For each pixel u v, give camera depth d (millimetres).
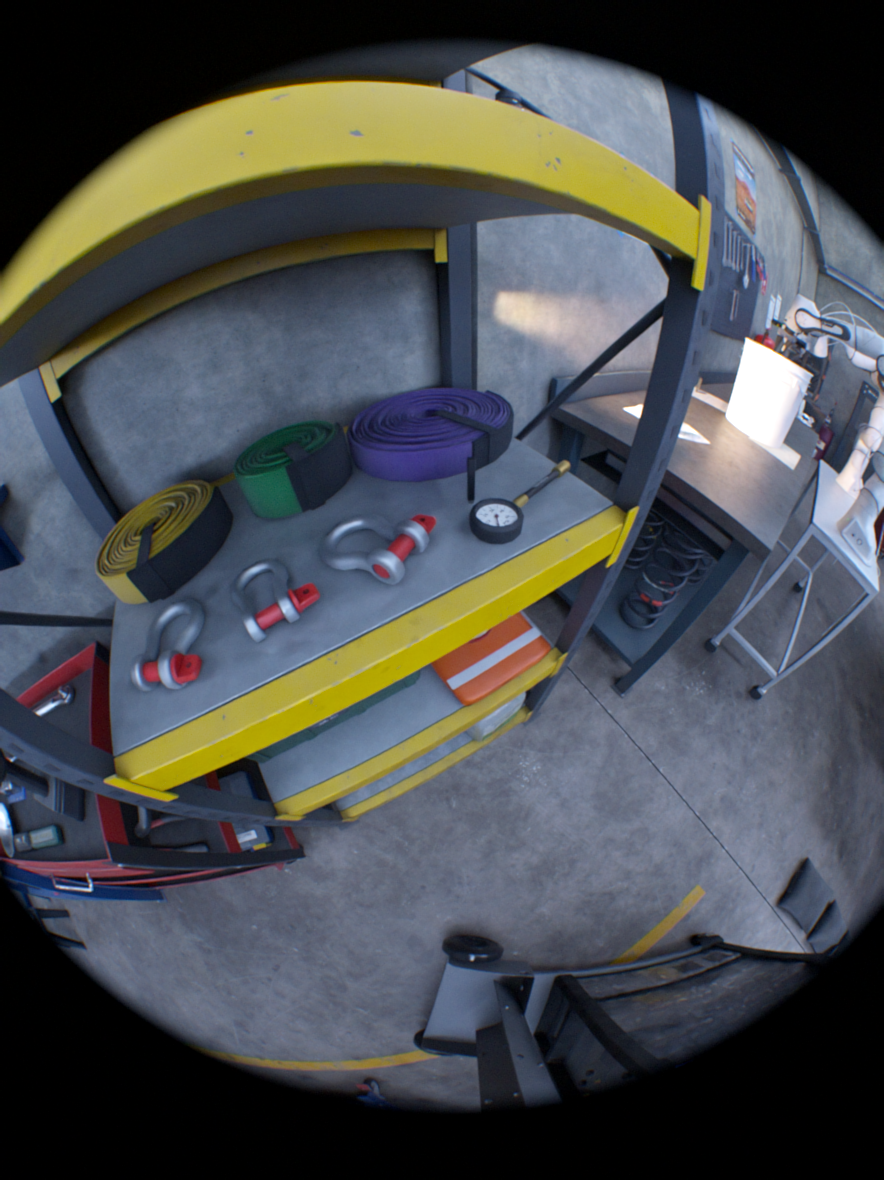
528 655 717
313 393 549
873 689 905
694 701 1156
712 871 666
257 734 271
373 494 463
